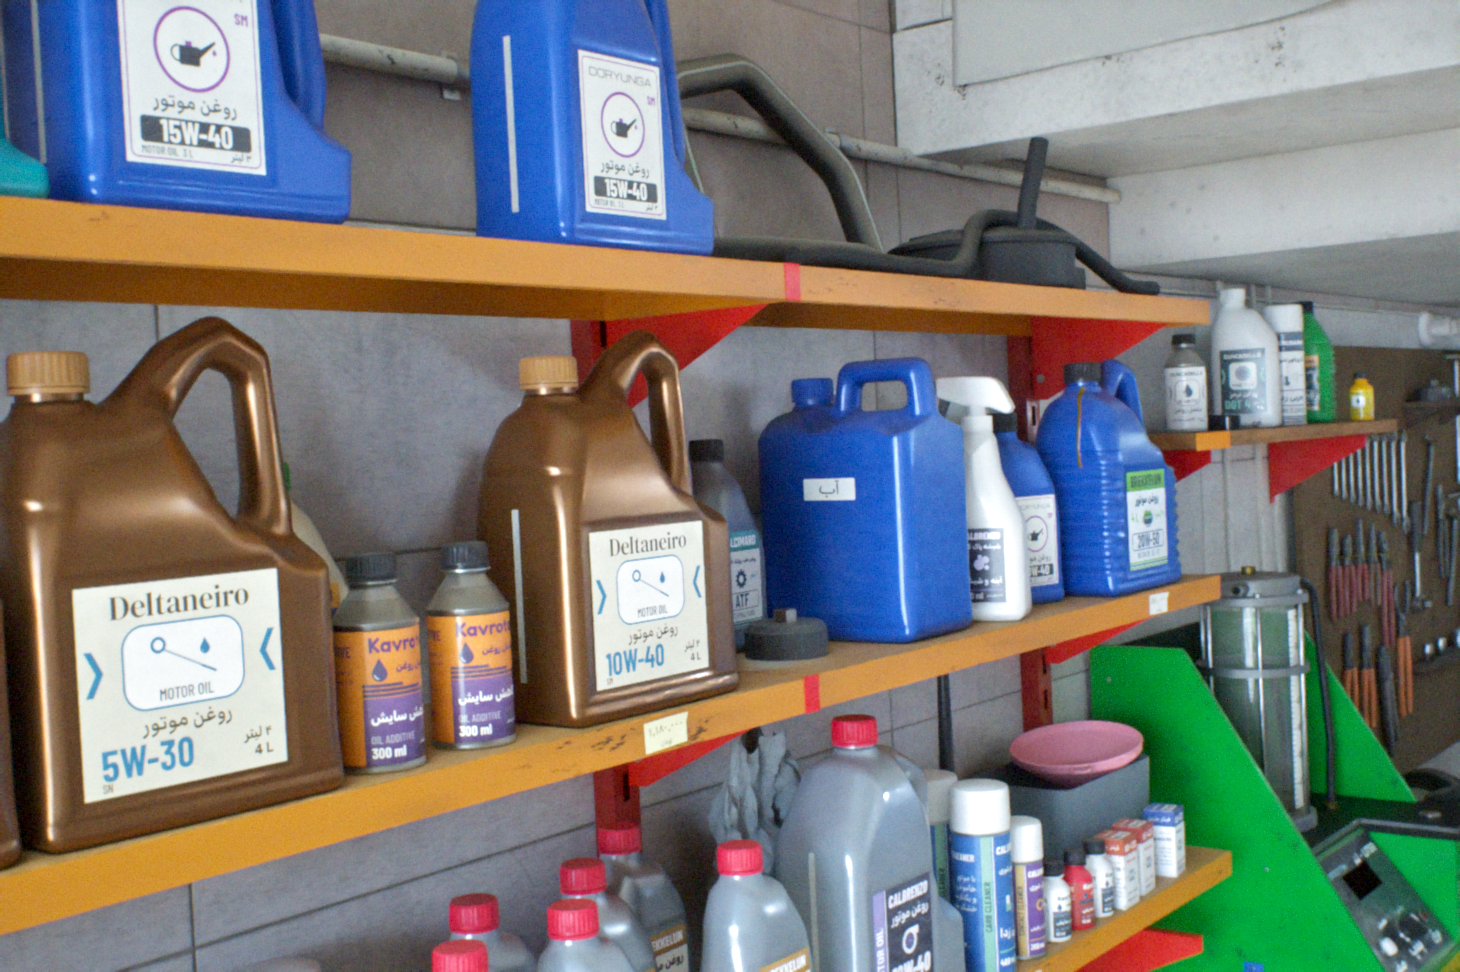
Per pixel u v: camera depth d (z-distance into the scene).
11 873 0.891
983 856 1.734
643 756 1.291
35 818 0.926
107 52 0.960
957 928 1.672
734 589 1.627
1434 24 1.663
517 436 1.278
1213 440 2.339
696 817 1.743
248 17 1.033
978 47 1.974
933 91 2.035
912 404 1.678
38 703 0.922
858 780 1.578
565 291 1.558
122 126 0.967
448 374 1.483
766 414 1.852
